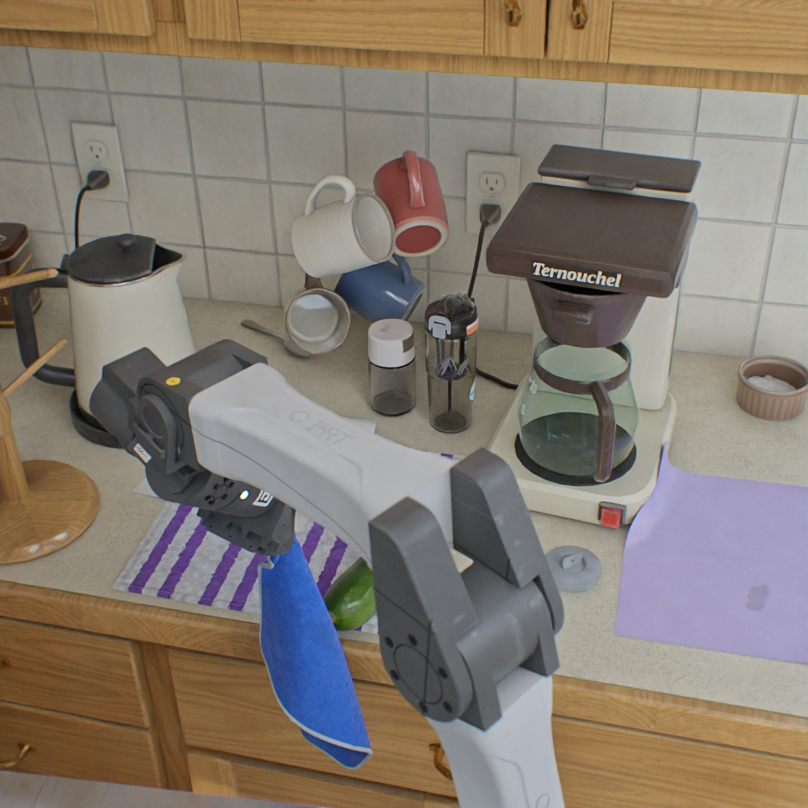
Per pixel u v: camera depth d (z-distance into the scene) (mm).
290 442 685
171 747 1370
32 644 1290
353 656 1141
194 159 1596
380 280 1467
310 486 681
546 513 1302
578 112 1427
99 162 1627
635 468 1298
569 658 1124
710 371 1533
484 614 635
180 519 1302
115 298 1332
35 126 1629
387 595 626
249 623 1173
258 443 704
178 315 1396
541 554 656
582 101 1418
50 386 1538
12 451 1261
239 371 769
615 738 1144
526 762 670
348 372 1550
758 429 1424
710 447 1396
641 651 1129
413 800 1279
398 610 624
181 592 1205
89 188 1605
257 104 1526
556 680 1101
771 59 1032
